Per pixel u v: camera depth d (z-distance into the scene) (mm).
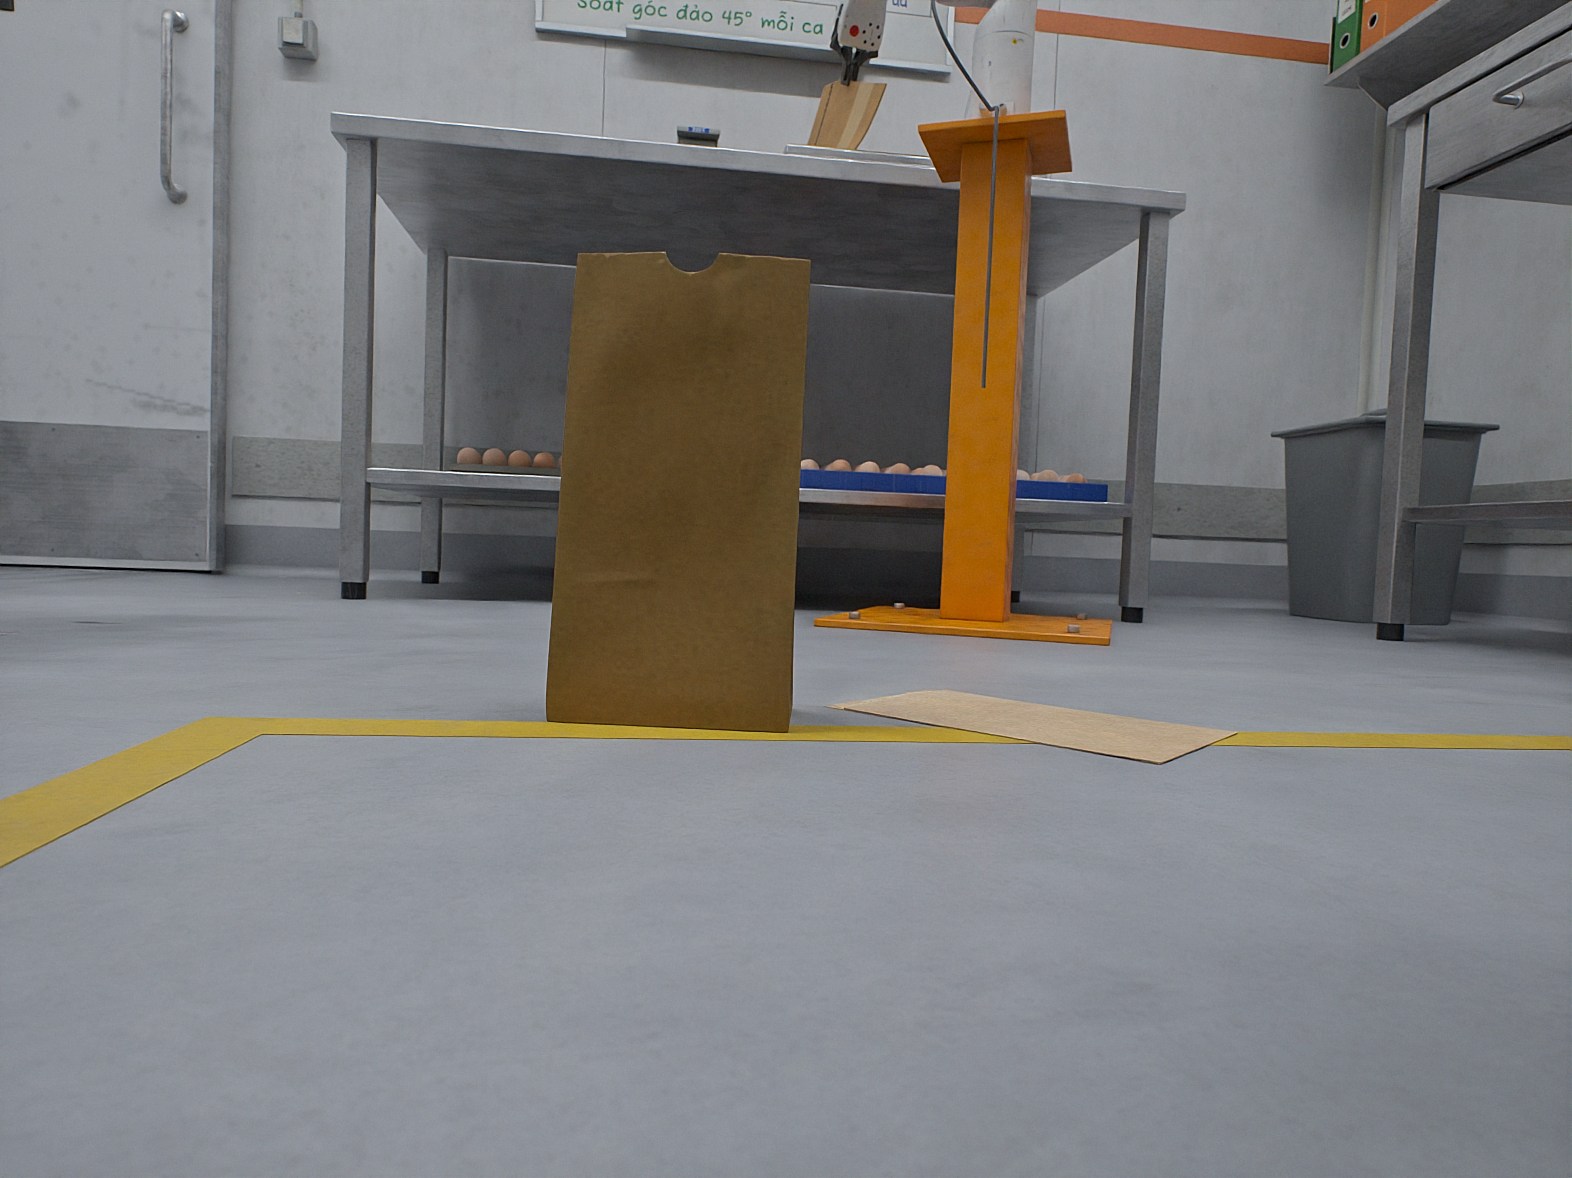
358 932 293
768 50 2414
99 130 2206
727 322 640
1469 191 1578
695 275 642
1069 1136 204
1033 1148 199
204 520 2278
